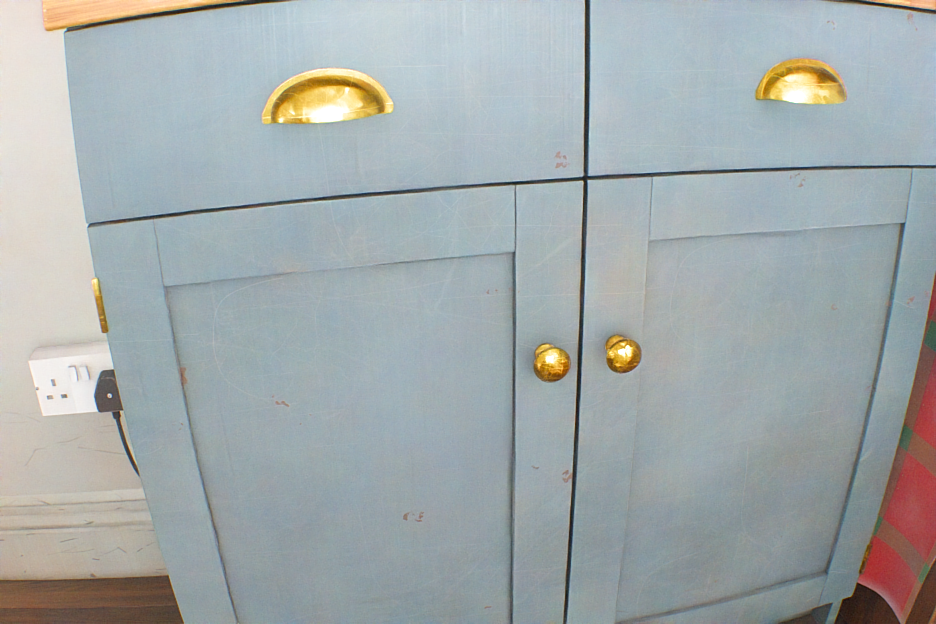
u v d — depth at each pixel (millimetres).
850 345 868
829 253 814
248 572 837
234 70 632
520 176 713
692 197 751
